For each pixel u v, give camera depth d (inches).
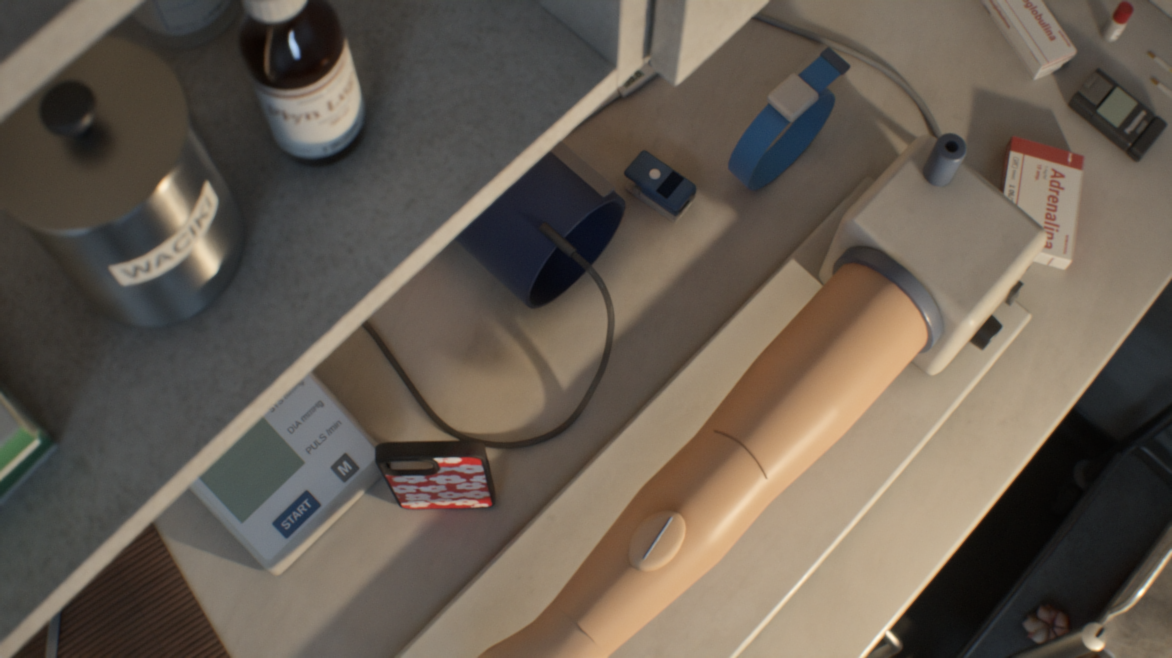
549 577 41.93
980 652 67.15
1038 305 46.40
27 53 13.01
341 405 42.40
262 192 22.88
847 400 39.37
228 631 41.88
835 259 43.28
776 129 44.11
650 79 49.54
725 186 48.00
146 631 41.67
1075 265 47.00
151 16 22.93
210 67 23.83
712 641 41.20
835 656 41.80
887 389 44.36
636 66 24.49
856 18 50.81
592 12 23.01
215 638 41.64
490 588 41.77
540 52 23.98
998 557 78.51
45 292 22.15
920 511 43.60
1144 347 69.37
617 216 45.53
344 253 22.46
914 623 77.03
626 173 46.79
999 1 49.94
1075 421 80.56
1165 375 69.62
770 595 41.76
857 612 42.34
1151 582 43.05
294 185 22.94
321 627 41.99
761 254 47.02
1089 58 50.35
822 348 39.44
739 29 50.53
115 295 20.52
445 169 23.07
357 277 22.30
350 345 45.60
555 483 43.88
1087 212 47.81
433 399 44.91
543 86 23.71
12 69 12.99
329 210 22.76
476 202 23.05
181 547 42.88
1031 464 80.71
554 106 23.56
